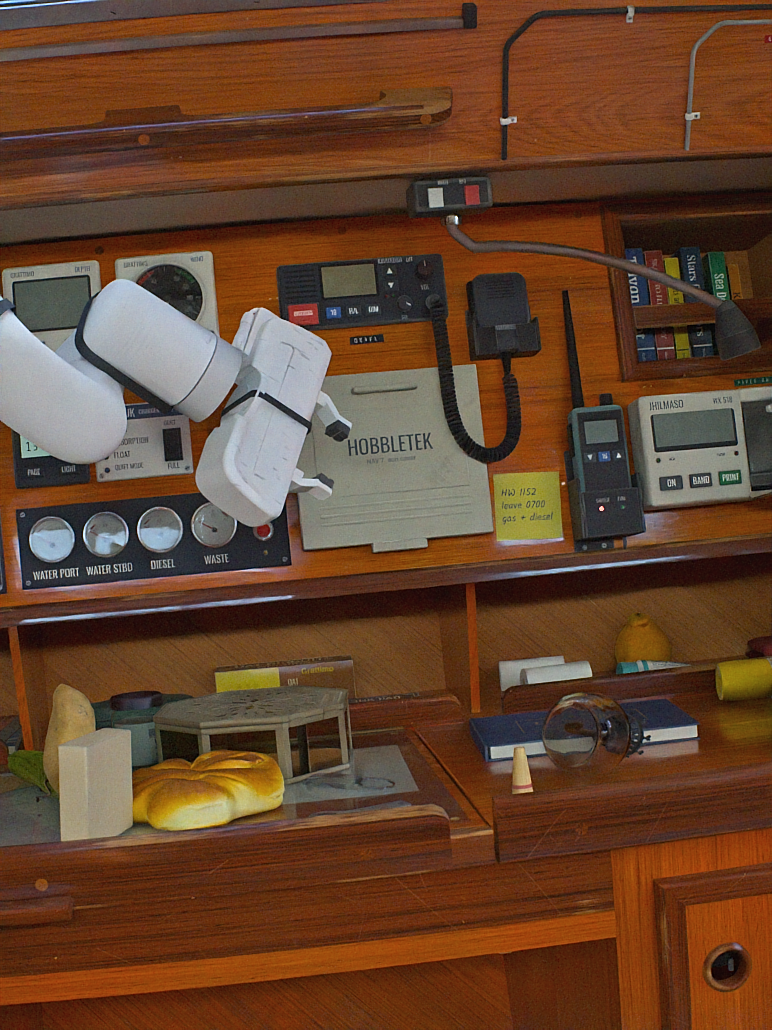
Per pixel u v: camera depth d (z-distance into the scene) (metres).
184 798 1.380
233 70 1.469
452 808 1.403
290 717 1.558
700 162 1.626
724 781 1.332
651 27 1.501
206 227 1.808
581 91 1.527
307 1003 1.925
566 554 1.782
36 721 1.876
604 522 1.747
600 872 1.343
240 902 1.311
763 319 1.863
